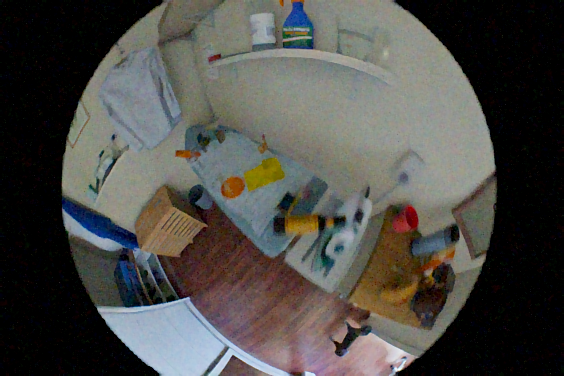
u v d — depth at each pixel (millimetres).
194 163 601
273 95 471
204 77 626
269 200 479
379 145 320
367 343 392
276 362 421
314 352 489
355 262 421
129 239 570
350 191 581
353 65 118
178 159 964
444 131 94
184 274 971
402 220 303
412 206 305
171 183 1013
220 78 553
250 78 454
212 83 640
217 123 674
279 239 406
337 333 610
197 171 573
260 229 422
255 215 447
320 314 782
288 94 423
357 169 463
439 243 145
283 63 313
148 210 733
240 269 1062
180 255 1085
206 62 473
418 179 253
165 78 346
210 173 558
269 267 1076
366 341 421
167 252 871
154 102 401
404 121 199
